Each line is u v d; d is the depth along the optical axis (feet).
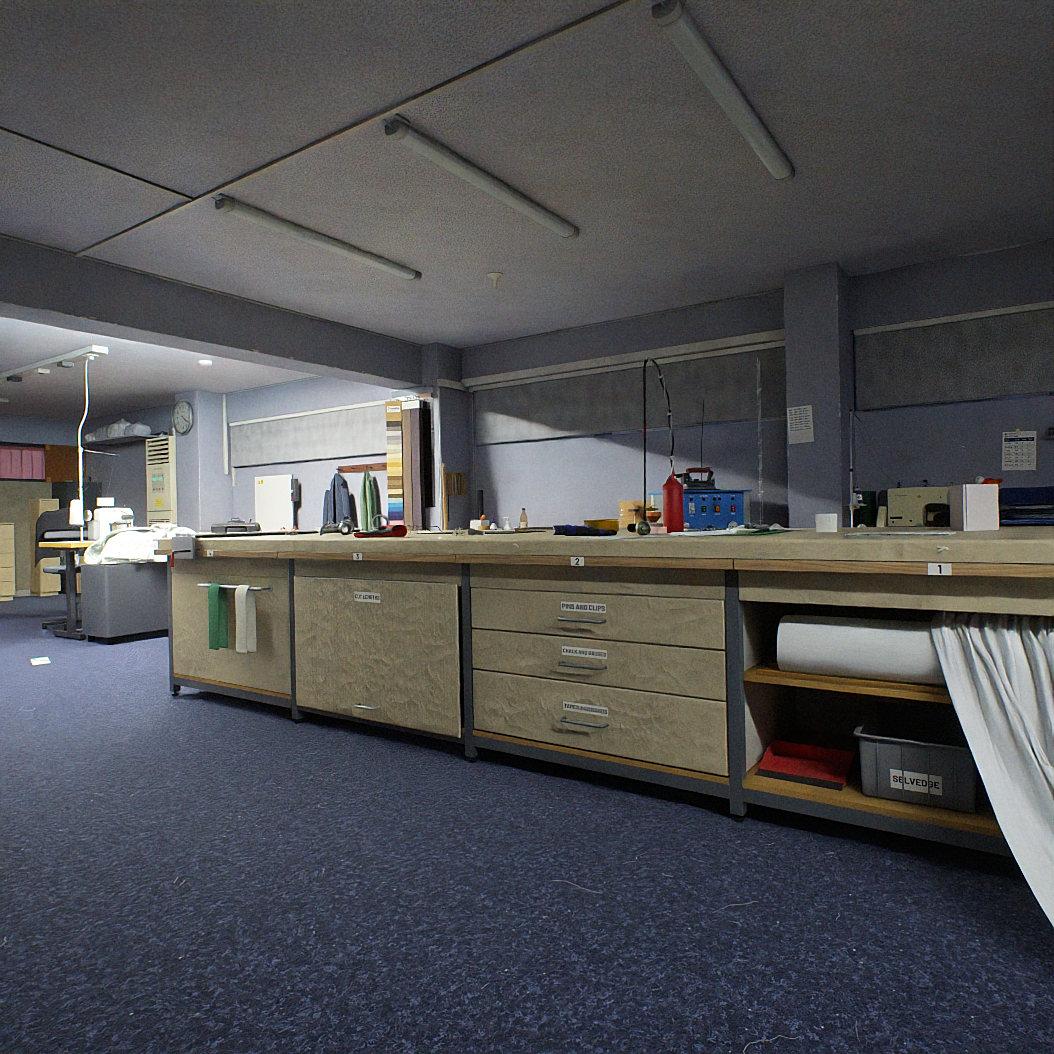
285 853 6.541
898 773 6.377
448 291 15.064
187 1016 4.412
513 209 11.091
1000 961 4.778
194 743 9.844
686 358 16.594
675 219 11.599
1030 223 12.073
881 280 14.275
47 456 31.632
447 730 8.954
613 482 17.934
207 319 14.548
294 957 4.984
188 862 6.407
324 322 16.992
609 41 7.188
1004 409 13.380
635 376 17.372
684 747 7.272
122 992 4.650
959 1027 4.181
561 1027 4.249
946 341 13.722
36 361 20.707
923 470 14.131
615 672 7.700
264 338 15.636
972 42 7.322
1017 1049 4.003
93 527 19.801
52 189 10.109
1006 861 6.116
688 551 7.127
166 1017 4.407
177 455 26.465
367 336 18.103
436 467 19.448
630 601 7.592
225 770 8.752
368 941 5.154
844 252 13.257
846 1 6.691
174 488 26.661
